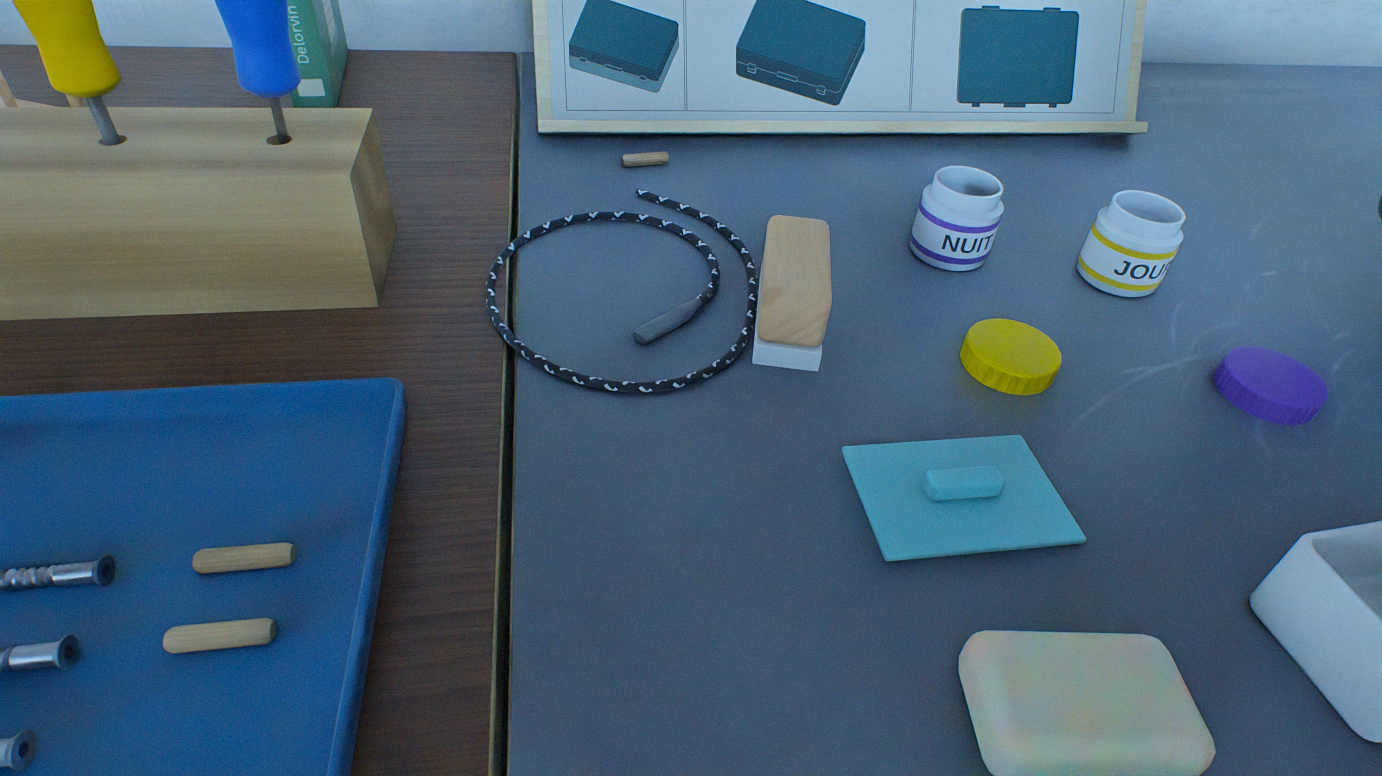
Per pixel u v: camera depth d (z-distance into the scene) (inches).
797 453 13.40
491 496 12.24
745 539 11.99
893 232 19.12
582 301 16.14
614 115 21.53
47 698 9.33
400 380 14.02
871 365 15.29
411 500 12.07
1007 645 9.99
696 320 15.95
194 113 15.09
